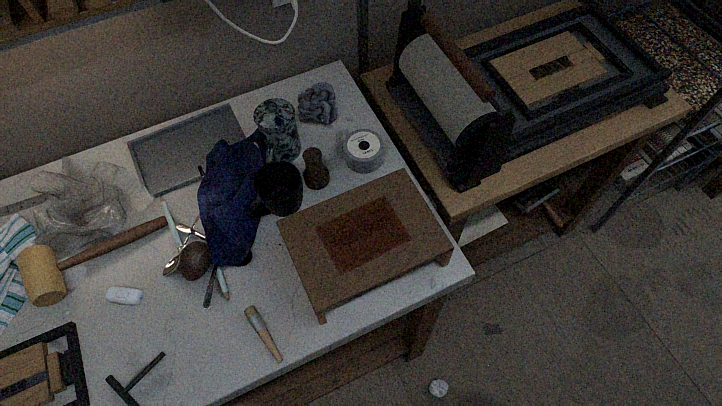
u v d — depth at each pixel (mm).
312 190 1029
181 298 913
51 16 687
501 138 982
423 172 1144
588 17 1340
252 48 1098
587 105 1151
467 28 1384
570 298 1783
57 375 830
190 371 846
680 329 1721
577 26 1300
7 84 909
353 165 1030
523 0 1396
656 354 1679
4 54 862
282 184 1016
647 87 1210
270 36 1094
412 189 929
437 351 1693
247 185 966
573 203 1733
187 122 1114
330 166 1060
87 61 944
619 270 1835
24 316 899
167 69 1041
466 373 1655
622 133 1194
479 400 1612
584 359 1674
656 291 1792
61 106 998
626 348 1690
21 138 1017
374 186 933
